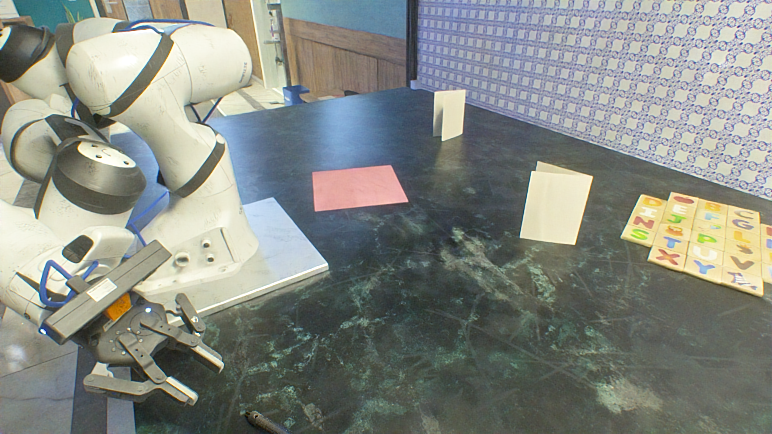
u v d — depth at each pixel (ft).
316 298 2.191
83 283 1.293
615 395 1.658
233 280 2.259
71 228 1.640
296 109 5.433
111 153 1.697
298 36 12.632
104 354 1.401
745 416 1.572
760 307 2.085
